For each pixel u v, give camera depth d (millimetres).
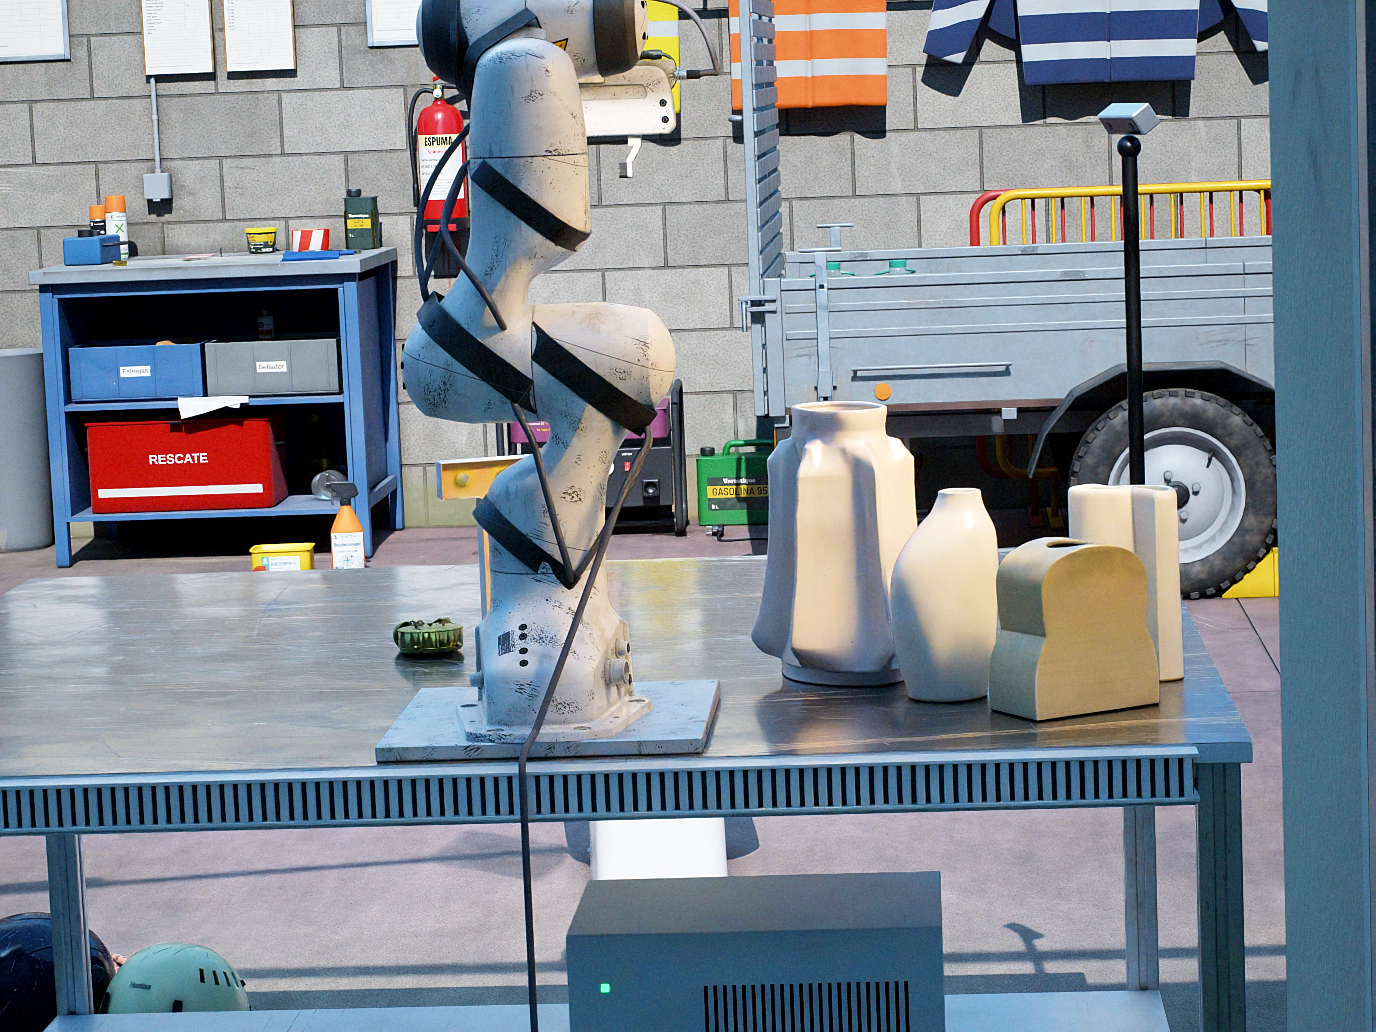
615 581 4265
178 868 6400
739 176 10941
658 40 10794
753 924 3675
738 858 6295
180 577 4456
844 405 3562
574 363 3222
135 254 11102
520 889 6124
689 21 10890
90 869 6421
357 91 10987
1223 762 3125
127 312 11093
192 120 11034
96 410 10463
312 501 10650
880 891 3798
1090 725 3226
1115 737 3165
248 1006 5069
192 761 3229
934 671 3358
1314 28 837
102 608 4215
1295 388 910
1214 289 9101
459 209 10865
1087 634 3270
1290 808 959
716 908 3751
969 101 10863
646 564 4401
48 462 11016
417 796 3144
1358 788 796
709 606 4035
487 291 3221
